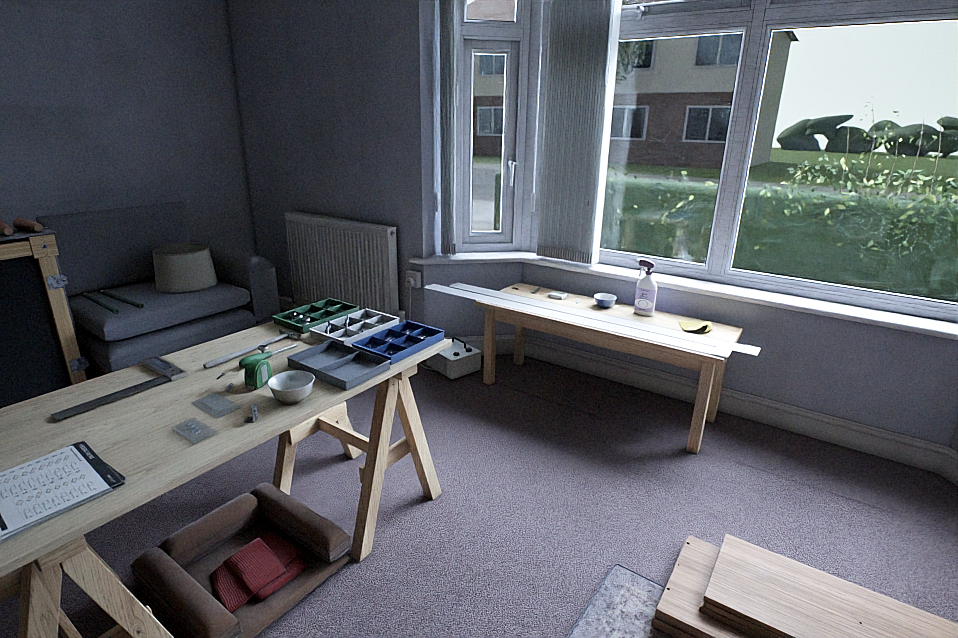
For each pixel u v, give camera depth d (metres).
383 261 2.910
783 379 2.336
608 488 1.970
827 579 1.445
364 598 1.492
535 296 2.689
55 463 1.011
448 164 2.777
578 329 2.311
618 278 2.627
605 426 2.383
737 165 2.319
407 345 1.608
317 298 3.352
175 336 2.568
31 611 0.888
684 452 2.197
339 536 1.560
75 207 2.823
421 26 2.489
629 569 1.594
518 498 1.911
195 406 1.248
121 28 2.820
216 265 3.004
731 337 2.197
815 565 1.623
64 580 1.520
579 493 1.941
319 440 2.241
